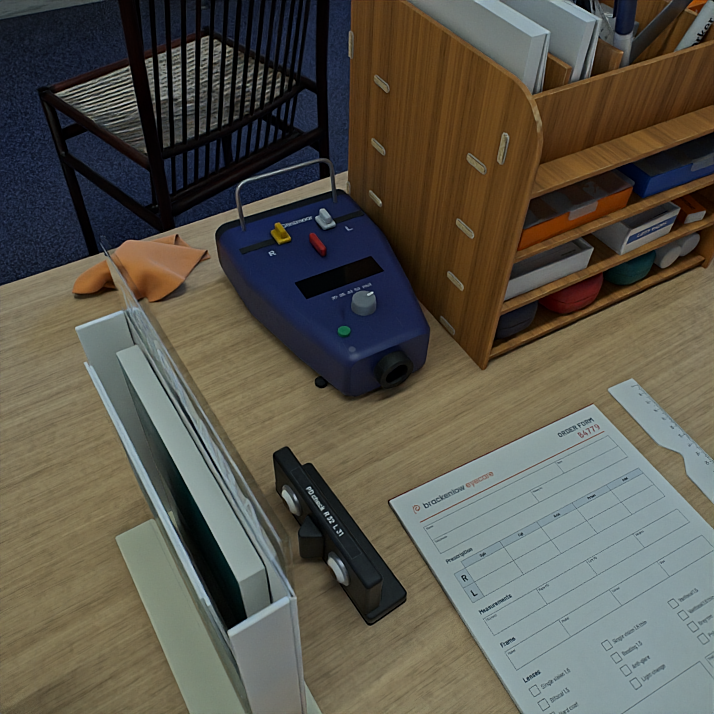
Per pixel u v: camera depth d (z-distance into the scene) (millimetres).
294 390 616
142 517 529
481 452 578
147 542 508
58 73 2458
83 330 366
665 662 466
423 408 607
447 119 543
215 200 2002
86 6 2826
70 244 1852
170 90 1282
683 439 591
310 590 495
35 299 682
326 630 477
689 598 495
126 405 422
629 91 522
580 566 508
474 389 623
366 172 696
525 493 547
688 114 581
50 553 509
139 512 532
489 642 470
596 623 481
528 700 447
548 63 491
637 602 492
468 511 535
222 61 1322
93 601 486
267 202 799
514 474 559
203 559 409
